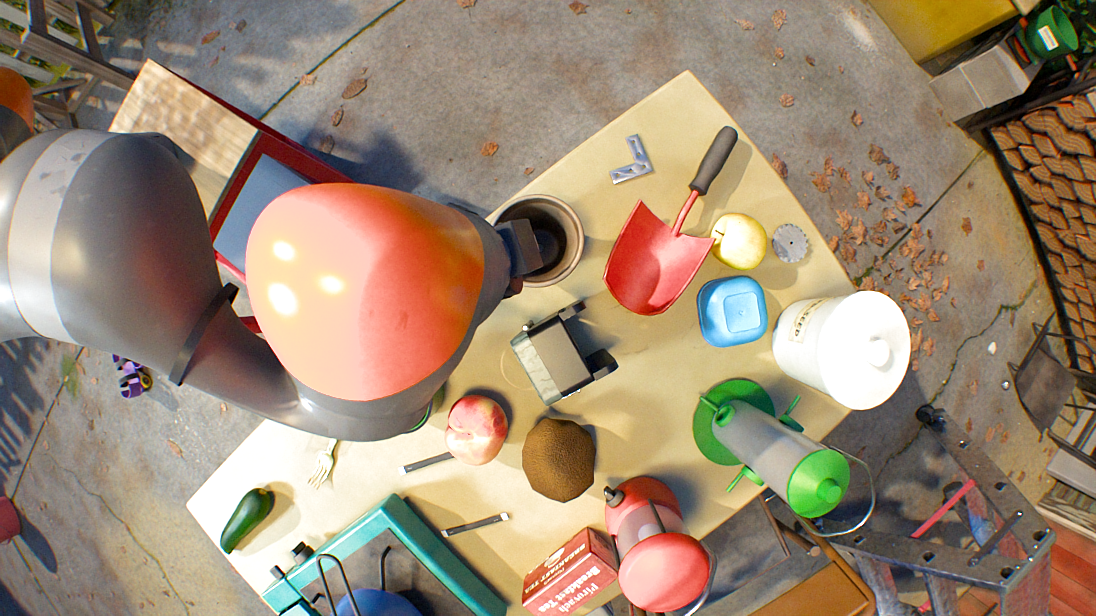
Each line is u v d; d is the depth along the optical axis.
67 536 1.519
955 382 1.328
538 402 0.643
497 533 0.660
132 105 0.639
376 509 0.592
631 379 0.636
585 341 0.634
